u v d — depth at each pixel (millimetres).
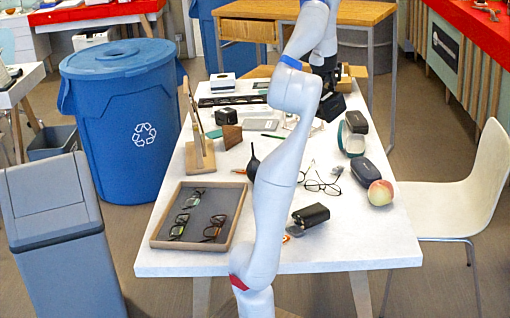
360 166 1772
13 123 3226
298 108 1098
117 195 3143
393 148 3570
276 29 3089
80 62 2949
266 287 1235
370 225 1550
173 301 2403
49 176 1860
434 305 2236
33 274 1851
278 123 2238
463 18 3305
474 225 1955
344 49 4874
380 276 2446
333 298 2344
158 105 2970
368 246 1463
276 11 3100
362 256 1427
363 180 1719
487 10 3202
